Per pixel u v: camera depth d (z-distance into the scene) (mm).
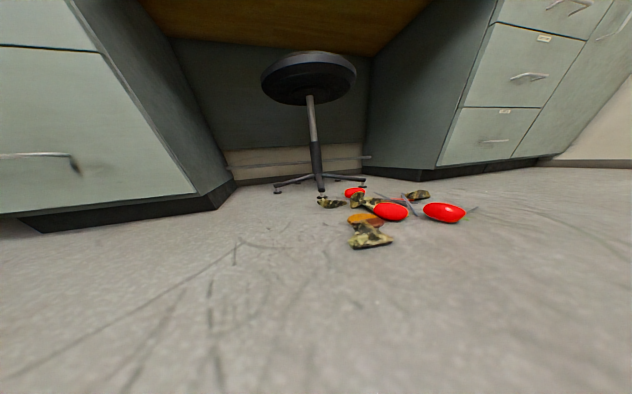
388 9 506
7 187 304
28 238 395
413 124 662
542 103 586
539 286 167
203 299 181
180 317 161
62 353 136
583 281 169
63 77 252
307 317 152
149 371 120
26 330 159
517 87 513
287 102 612
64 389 114
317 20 529
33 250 329
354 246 240
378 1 477
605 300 148
